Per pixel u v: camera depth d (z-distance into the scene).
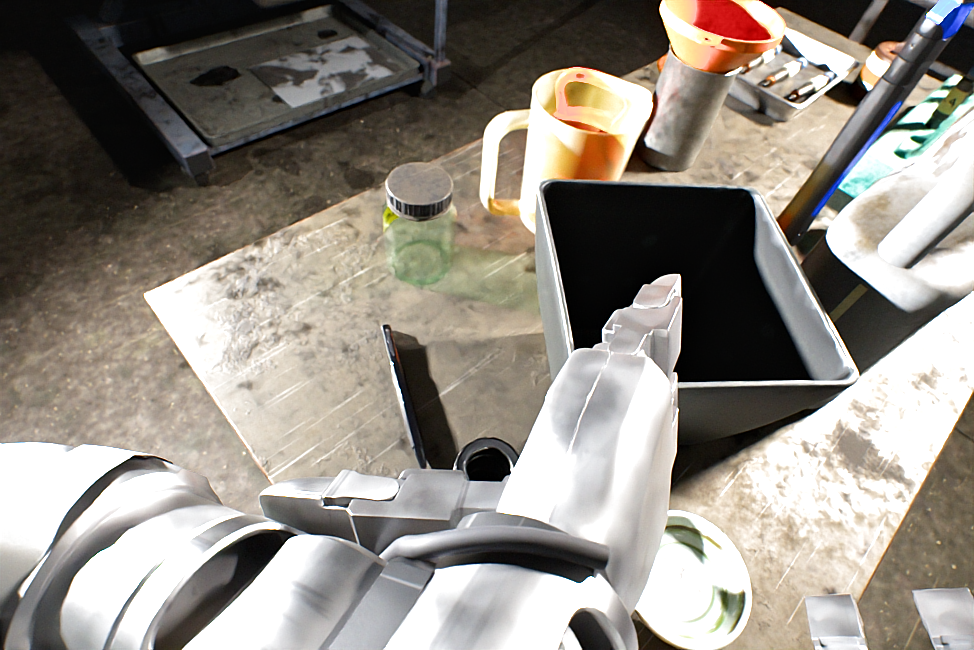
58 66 2.157
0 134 1.878
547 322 0.435
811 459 0.484
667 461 0.187
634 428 0.158
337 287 0.542
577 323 0.532
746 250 0.446
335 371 0.485
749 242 0.443
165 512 0.153
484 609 0.116
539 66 2.566
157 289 0.517
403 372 0.482
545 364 0.514
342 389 0.475
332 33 2.275
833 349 0.354
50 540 0.141
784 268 0.402
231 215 1.763
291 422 0.451
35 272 1.543
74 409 1.313
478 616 0.114
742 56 0.572
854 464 0.486
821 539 0.440
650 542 0.173
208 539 0.142
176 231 1.695
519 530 0.127
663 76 0.653
